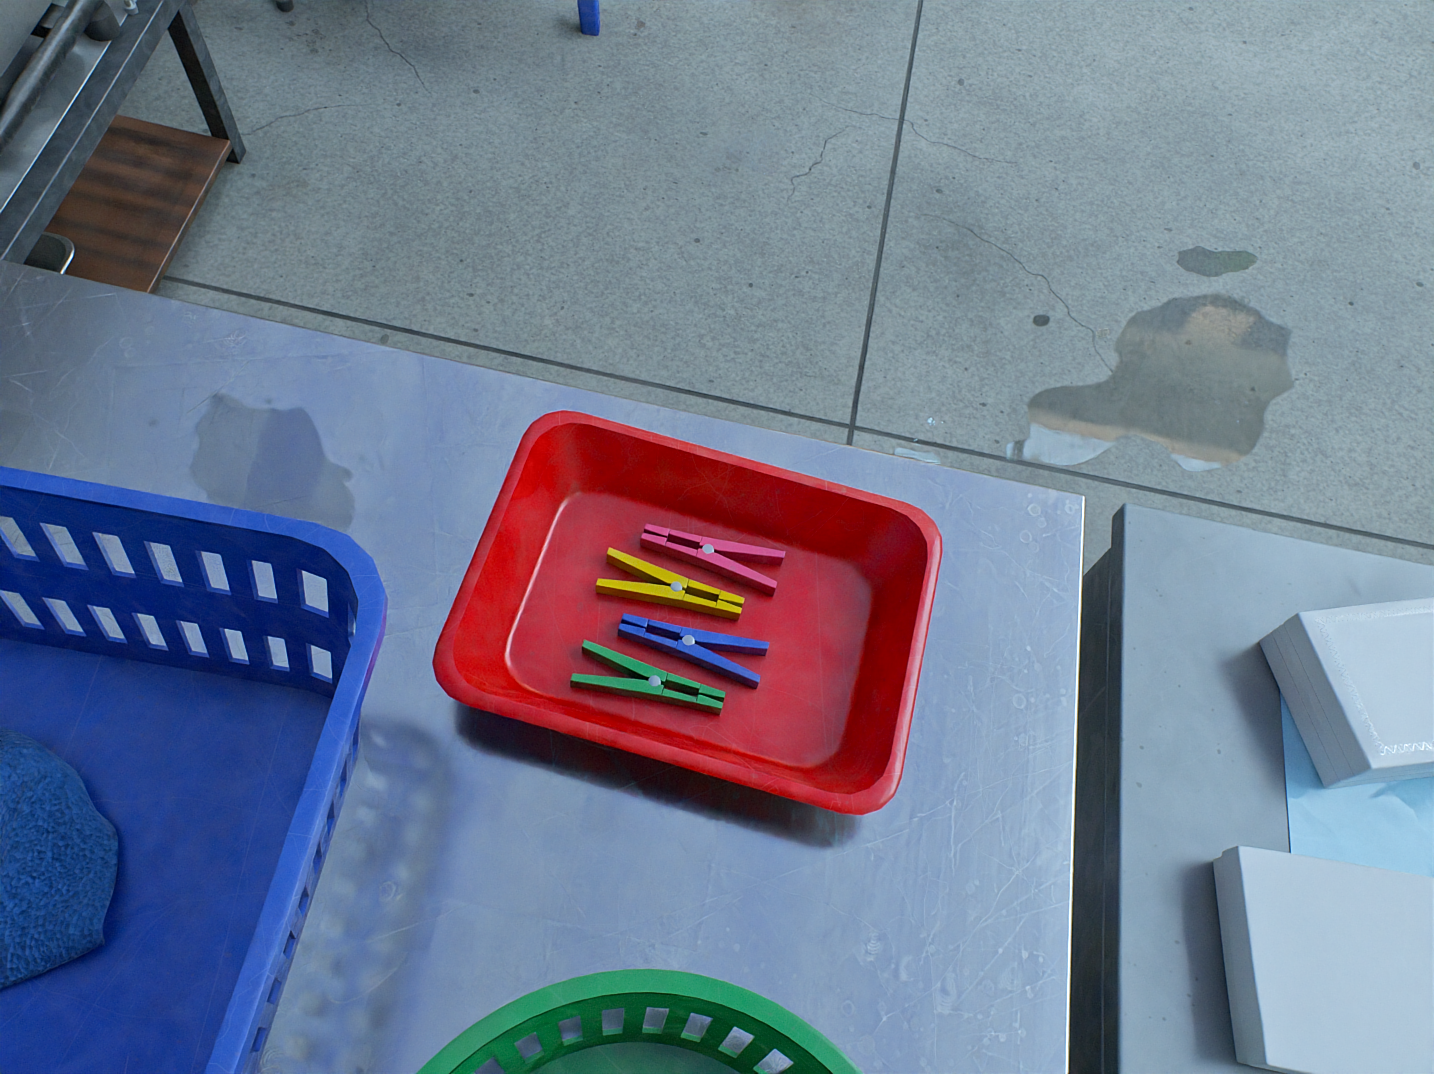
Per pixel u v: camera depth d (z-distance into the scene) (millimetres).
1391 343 1824
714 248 1787
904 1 2099
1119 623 592
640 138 1880
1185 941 518
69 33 1386
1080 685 630
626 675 546
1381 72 2114
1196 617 595
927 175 1903
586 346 1677
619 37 1984
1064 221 1884
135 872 486
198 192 1674
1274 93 2070
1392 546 1647
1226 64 2096
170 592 473
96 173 1671
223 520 426
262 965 358
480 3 1989
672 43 1990
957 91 2003
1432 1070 480
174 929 477
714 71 1969
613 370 1662
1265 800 552
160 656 521
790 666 556
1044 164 1940
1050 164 1941
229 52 1876
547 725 495
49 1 1390
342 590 437
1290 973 490
